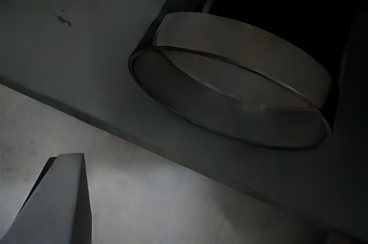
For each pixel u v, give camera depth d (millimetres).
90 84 342
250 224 630
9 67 335
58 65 340
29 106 604
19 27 340
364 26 385
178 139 347
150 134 344
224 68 300
